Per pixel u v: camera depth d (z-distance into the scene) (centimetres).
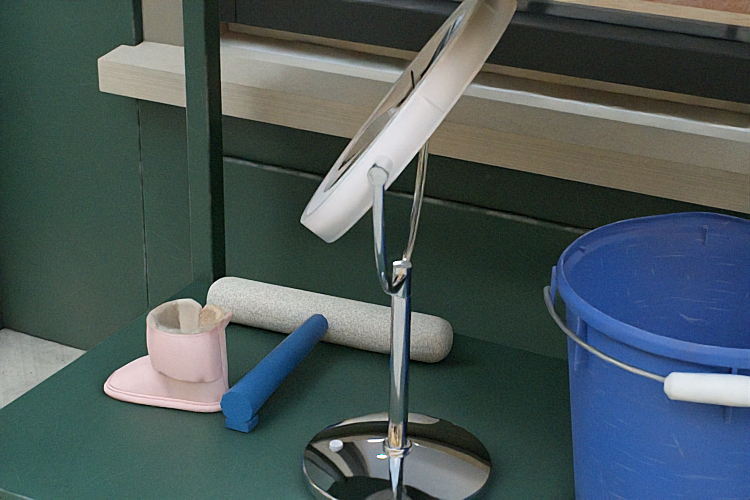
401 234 154.9
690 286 118.0
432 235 153.2
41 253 182.3
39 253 182.4
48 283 183.6
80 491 117.9
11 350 185.1
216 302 144.7
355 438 122.2
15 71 173.4
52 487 118.4
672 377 95.5
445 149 144.6
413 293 156.9
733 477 101.0
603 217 144.2
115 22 163.8
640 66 151.1
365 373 137.1
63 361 182.7
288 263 163.4
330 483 116.9
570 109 154.6
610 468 105.6
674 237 116.8
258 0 170.0
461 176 150.1
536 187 146.5
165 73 157.5
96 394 132.5
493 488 119.4
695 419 99.1
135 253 174.9
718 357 95.5
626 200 142.4
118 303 179.2
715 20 169.4
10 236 183.8
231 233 165.7
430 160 151.2
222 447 124.5
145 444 124.7
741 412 98.1
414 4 162.7
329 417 129.5
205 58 144.6
